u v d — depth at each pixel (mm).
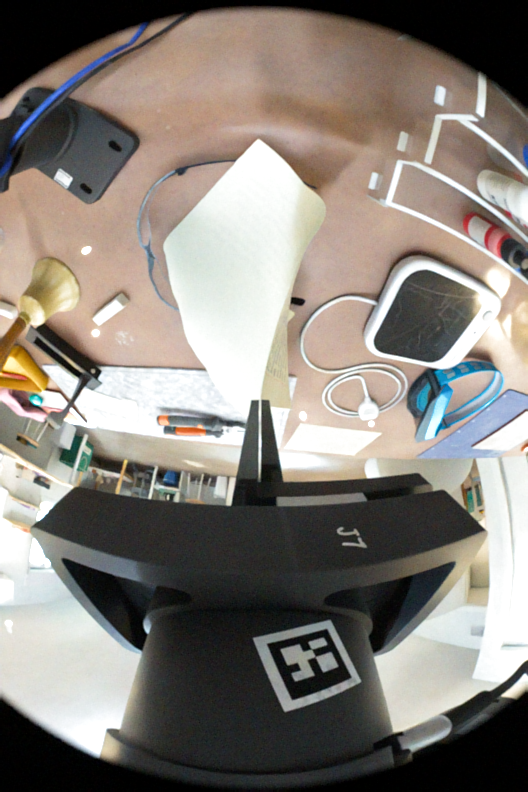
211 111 85
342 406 391
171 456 3028
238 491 111
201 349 246
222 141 108
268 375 160
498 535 1205
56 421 262
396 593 52
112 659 1198
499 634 569
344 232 168
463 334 212
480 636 959
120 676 943
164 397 401
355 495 56
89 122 64
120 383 374
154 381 363
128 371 345
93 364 333
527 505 1011
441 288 174
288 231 164
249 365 267
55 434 2333
